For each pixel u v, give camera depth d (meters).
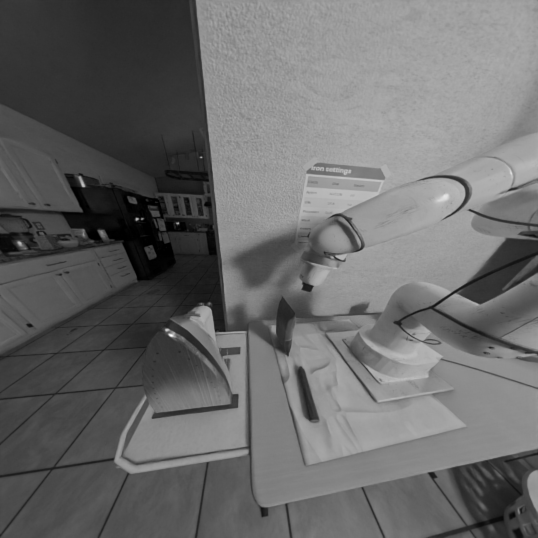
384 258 0.506
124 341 1.240
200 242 4.165
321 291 0.549
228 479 0.597
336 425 0.245
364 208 0.178
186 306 1.771
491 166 0.162
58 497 0.546
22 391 0.866
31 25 0.946
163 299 1.906
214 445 0.226
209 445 0.225
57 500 0.540
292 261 0.470
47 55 1.103
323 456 0.211
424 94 0.305
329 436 0.232
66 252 1.426
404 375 0.307
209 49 0.246
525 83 0.315
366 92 0.294
